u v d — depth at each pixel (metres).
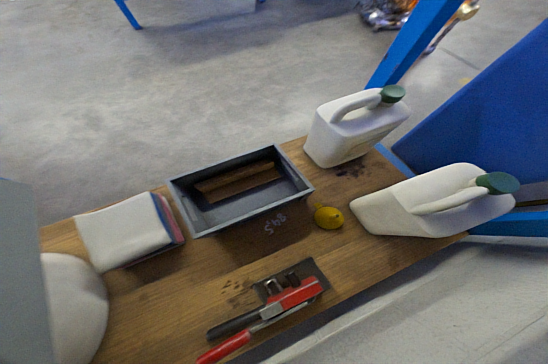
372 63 1.117
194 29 1.280
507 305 0.313
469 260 0.483
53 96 1.016
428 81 1.048
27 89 1.040
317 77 1.068
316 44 1.200
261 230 0.518
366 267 0.477
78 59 1.149
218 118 0.943
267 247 0.499
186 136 0.897
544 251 0.400
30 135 0.905
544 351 0.230
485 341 0.272
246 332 0.368
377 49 1.174
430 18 0.328
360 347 0.355
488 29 1.259
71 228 0.523
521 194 0.763
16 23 1.324
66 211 0.744
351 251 0.494
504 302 0.321
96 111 0.968
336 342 0.394
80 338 0.375
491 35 1.230
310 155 0.599
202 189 0.506
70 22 1.326
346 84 1.042
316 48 1.182
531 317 0.279
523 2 1.406
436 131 0.626
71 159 0.846
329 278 0.467
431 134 0.646
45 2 1.447
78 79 1.072
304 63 1.121
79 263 0.473
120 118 0.947
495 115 0.474
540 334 0.250
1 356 0.215
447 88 1.024
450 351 0.279
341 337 0.402
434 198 0.327
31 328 0.249
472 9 0.881
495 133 0.496
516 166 0.499
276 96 1.006
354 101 0.363
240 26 1.292
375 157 0.615
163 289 0.459
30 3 1.442
